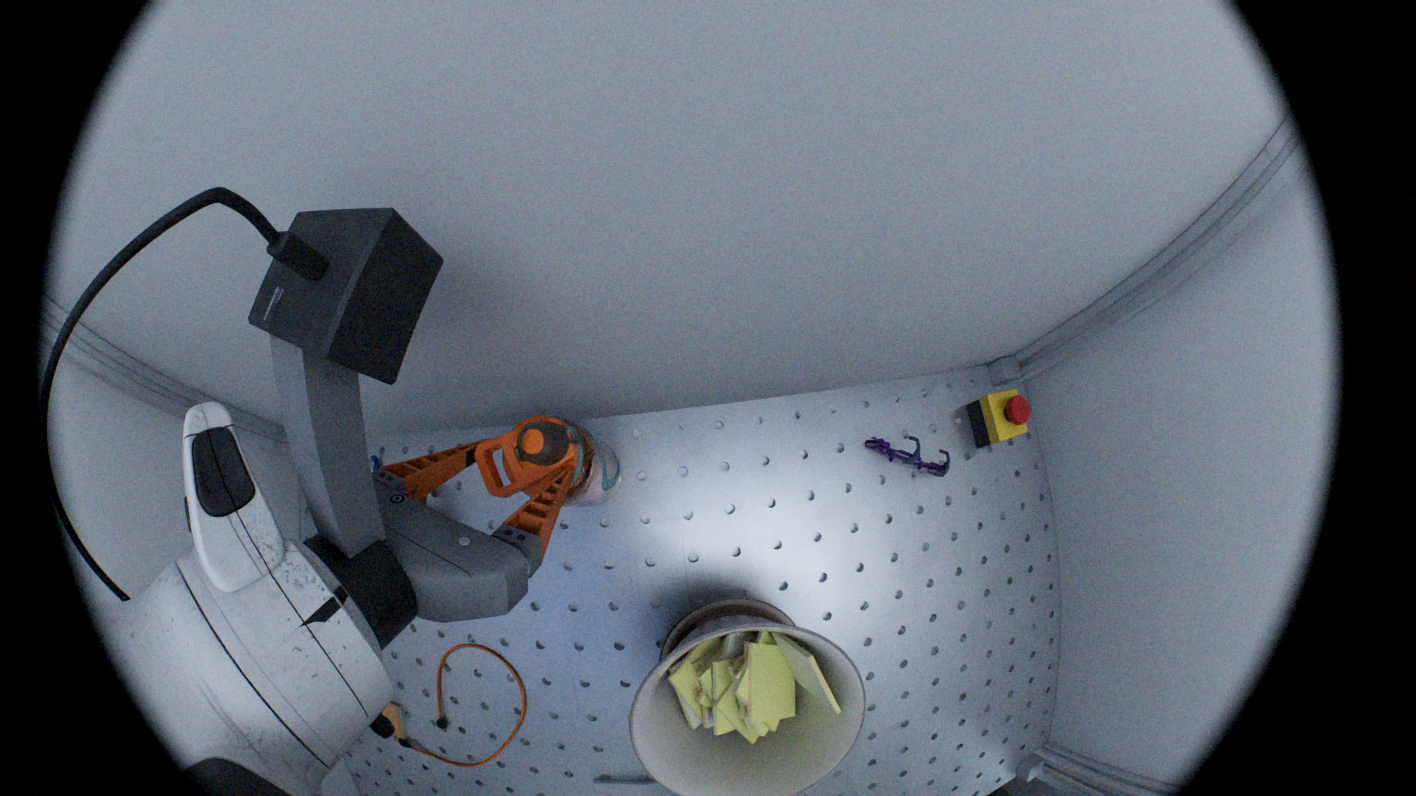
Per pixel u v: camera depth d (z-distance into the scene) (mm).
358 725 53
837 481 441
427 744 278
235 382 220
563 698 336
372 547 106
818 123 118
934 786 248
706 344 297
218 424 62
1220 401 128
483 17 67
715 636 237
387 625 94
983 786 225
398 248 88
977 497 424
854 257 204
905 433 467
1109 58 57
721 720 247
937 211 166
